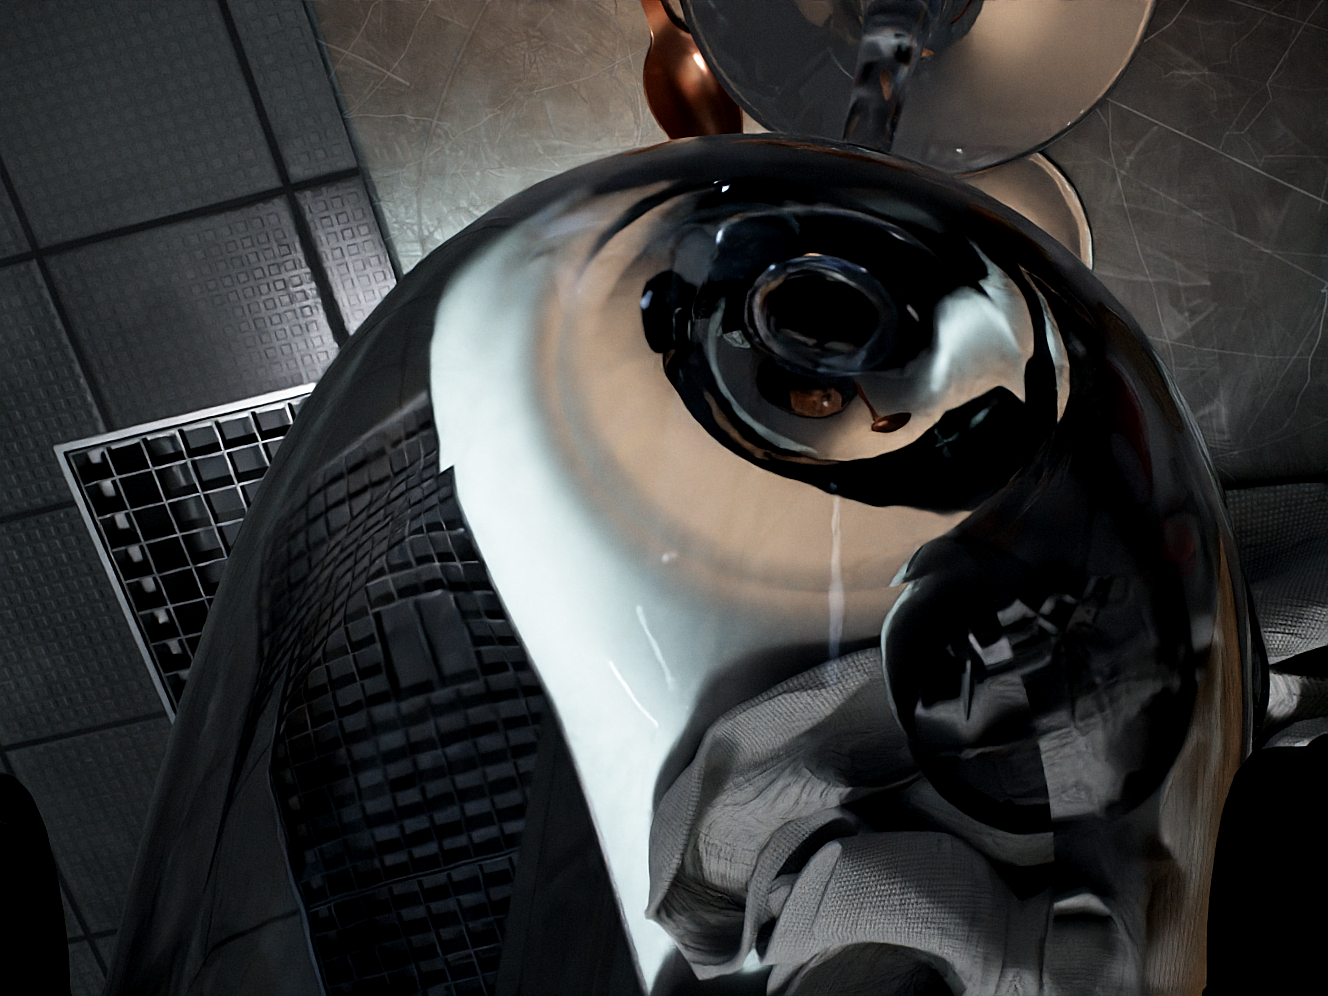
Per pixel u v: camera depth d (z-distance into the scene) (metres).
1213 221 0.534
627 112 0.526
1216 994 0.117
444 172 0.535
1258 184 0.529
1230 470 0.565
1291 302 0.543
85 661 1.649
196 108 1.447
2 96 1.448
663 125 0.521
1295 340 0.547
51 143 1.462
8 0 1.419
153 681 1.655
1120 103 0.521
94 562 1.609
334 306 1.509
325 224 1.482
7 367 1.539
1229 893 0.113
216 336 1.522
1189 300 0.544
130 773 1.694
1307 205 0.531
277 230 1.485
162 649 1.661
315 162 1.462
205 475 1.692
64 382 1.543
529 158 0.533
